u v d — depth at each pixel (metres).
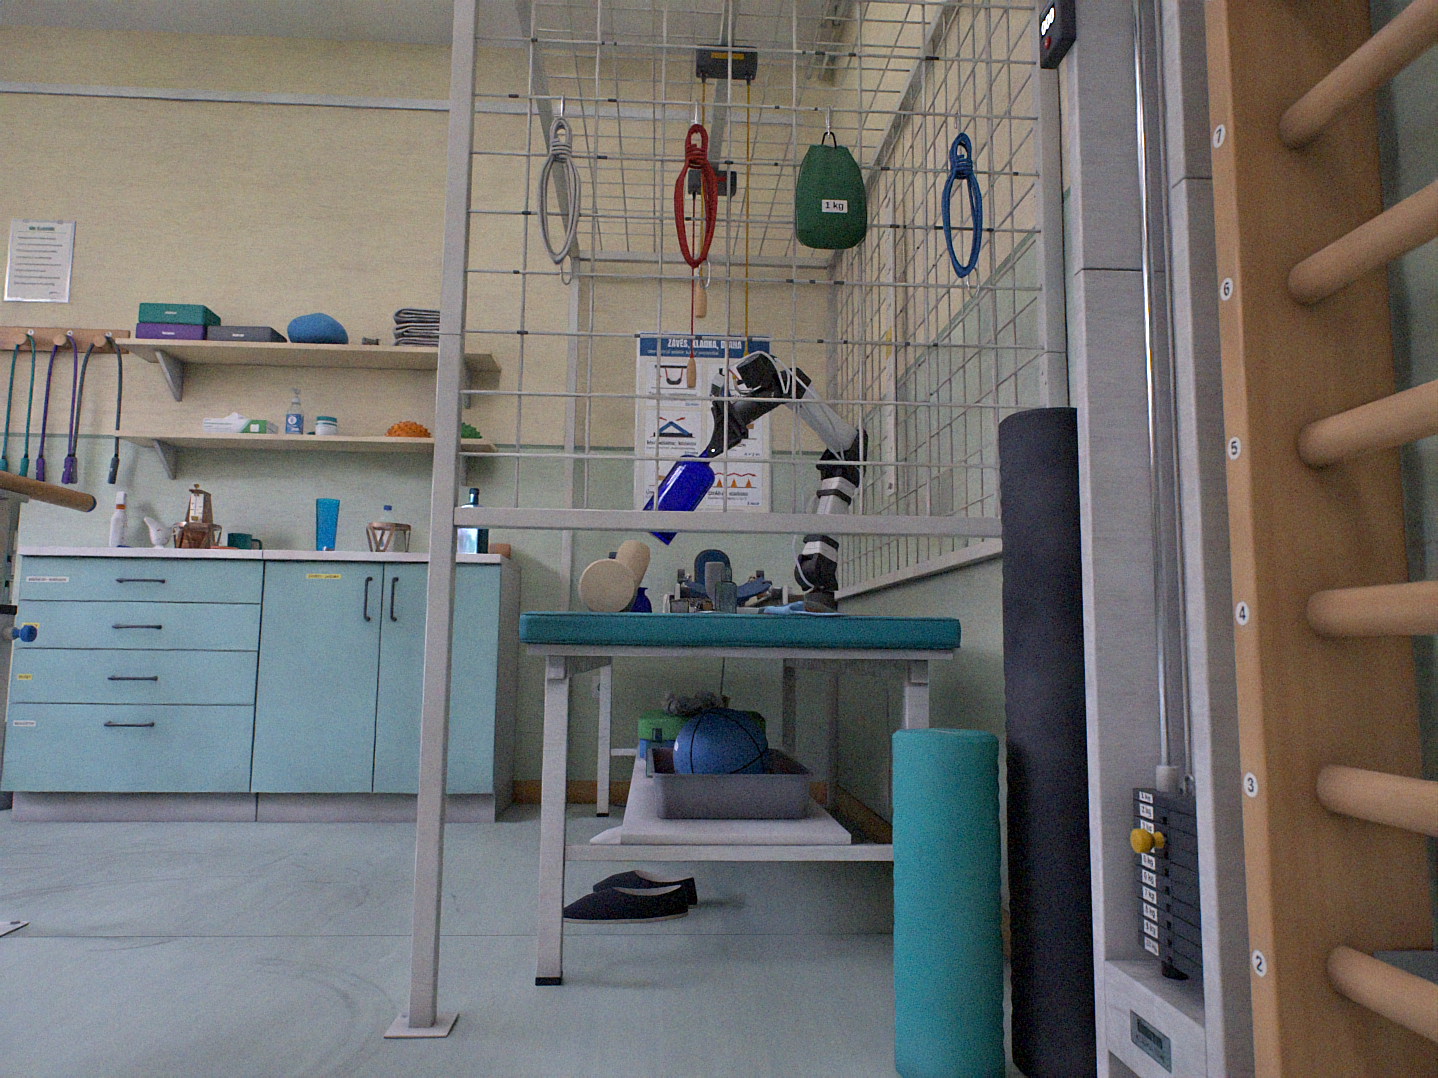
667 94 3.979
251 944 1.878
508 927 2.014
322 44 3.920
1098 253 1.287
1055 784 1.332
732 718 1.985
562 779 1.708
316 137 3.875
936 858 1.301
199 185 3.827
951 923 1.288
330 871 2.495
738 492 3.804
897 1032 1.329
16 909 2.104
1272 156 0.896
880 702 2.964
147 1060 1.349
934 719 2.387
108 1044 1.402
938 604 2.372
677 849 1.713
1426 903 0.827
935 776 1.314
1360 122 0.905
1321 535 0.858
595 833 3.055
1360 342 0.881
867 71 3.331
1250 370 0.872
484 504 3.750
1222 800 0.963
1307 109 0.862
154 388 3.729
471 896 2.262
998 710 1.943
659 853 1.711
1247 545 0.859
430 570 1.540
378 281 3.825
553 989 1.650
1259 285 0.881
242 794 3.186
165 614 3.173
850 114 3.624
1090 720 1.232
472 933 1.968
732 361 3.861
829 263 3.806
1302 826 0.829
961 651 2.186
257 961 1.778
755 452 3.826
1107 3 1.328
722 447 2.182
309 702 3.168
